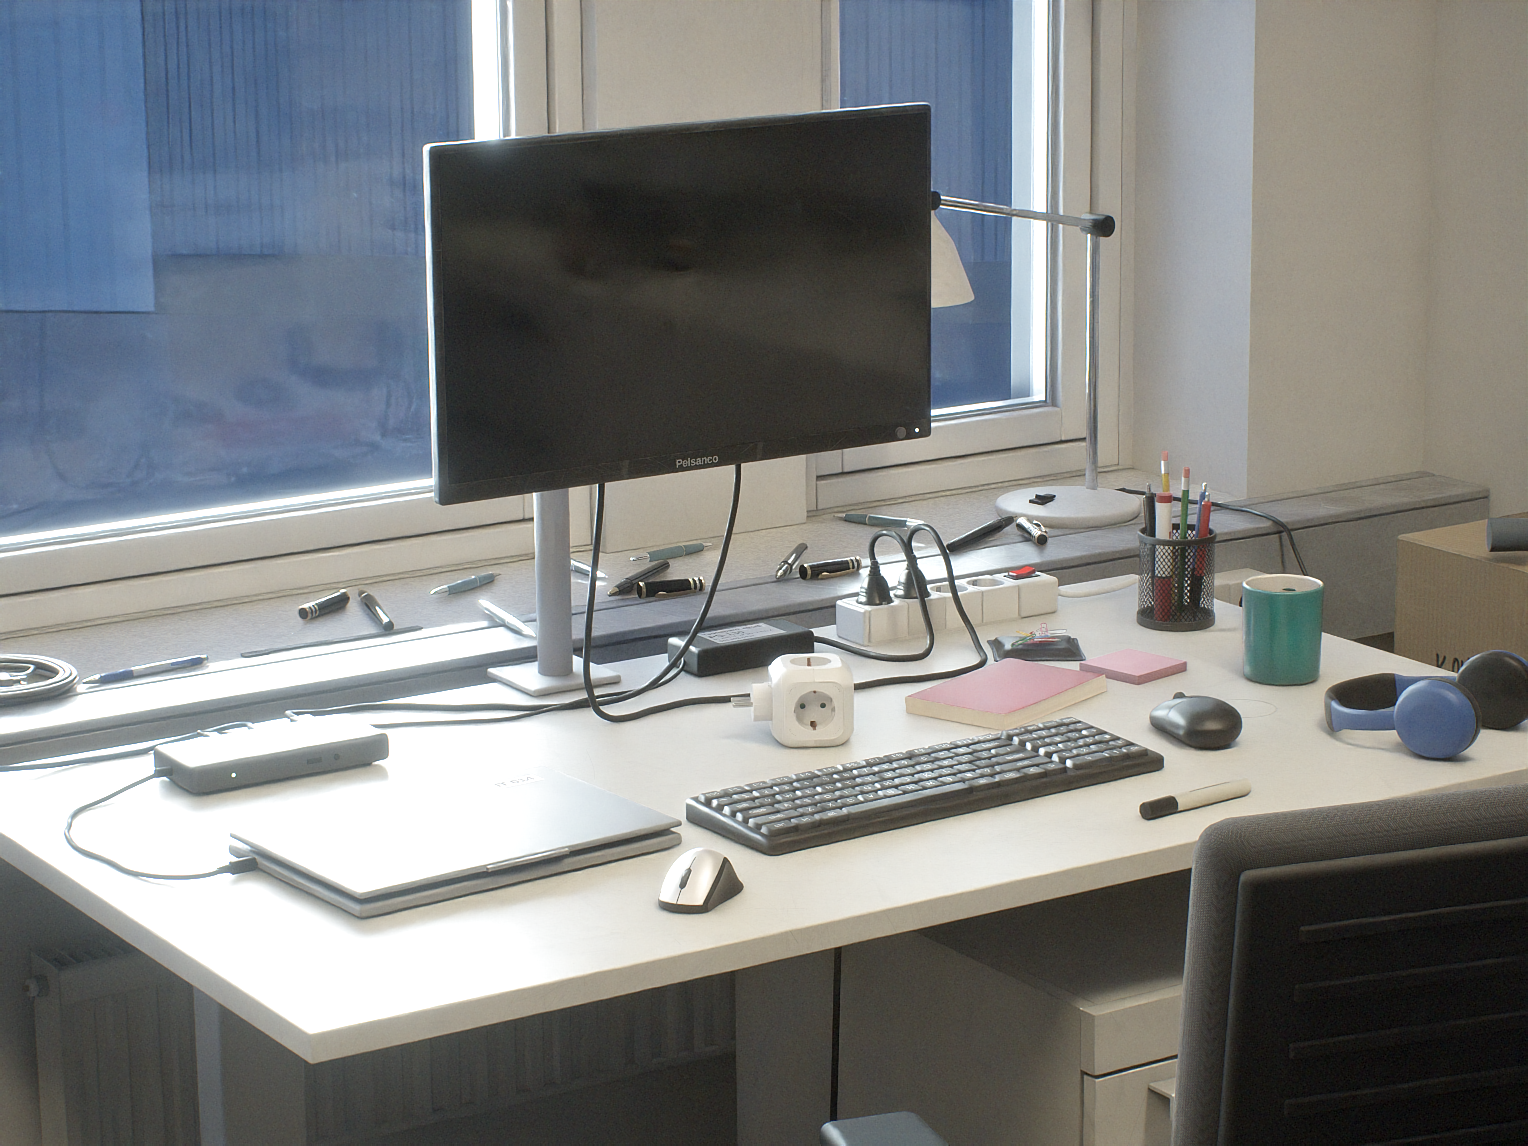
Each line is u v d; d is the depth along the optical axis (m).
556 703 3.715
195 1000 3.315
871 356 3.656
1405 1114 2.459
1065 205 4.602
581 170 3.442
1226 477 4.566
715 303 3.548
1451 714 3.466
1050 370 4.658
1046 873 3.185
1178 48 4.533
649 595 4.080
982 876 3.176
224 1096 3.295
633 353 3.509
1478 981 2.442
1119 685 3.760
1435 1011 2.438
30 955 3.785
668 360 3.532
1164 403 4.647
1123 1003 3.311
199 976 2.990
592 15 4.154
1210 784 3.428
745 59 4.265
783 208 3.569
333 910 3.106
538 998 2.931
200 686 3.751
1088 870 3.209
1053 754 3.453
